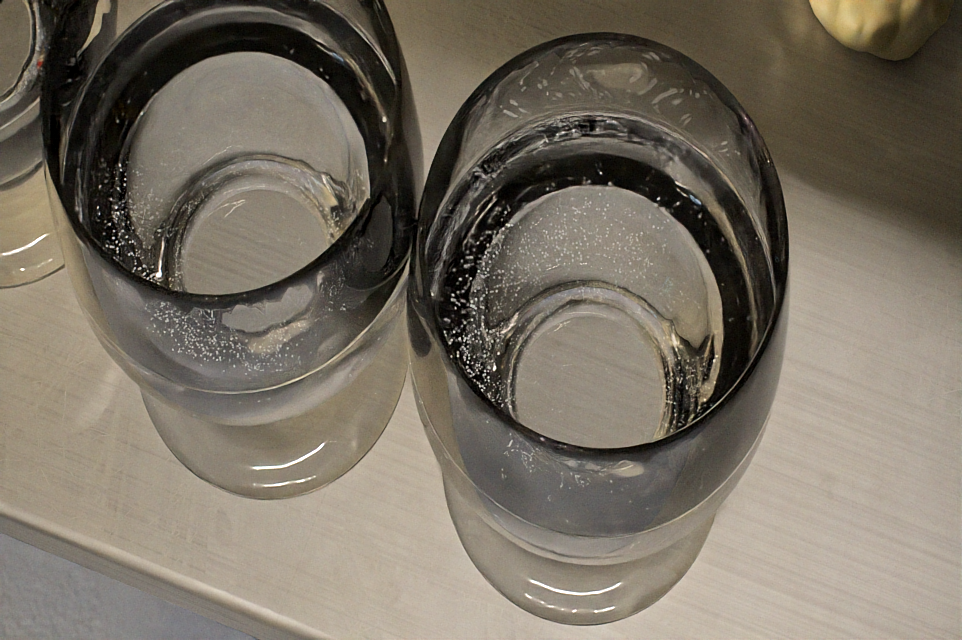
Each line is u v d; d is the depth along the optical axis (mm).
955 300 633
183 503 619
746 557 616
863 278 634
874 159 643
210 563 615
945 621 611
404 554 616
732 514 618
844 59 650
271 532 617
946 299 633
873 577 614
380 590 614
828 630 611
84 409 626
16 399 626
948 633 611
